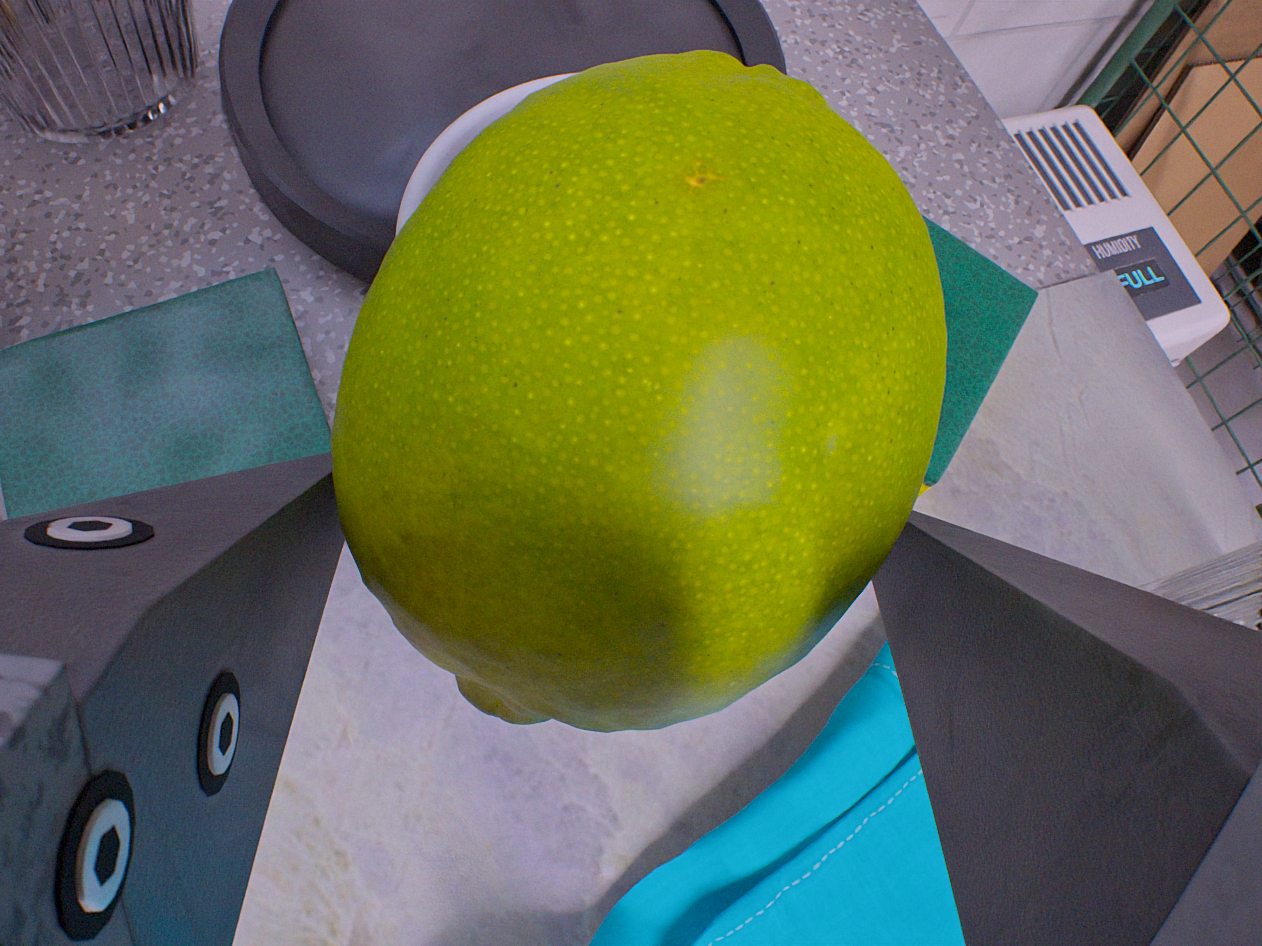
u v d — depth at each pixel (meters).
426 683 0.224
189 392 0.220
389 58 0.278
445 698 0.223
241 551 0.062
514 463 0.067
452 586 0.074
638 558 0.067
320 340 0.256
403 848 0.209
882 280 0.071
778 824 0.208
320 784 0.211
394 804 0.212
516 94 0.169
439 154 0.161
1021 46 0.839
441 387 0.069
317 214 0.246
